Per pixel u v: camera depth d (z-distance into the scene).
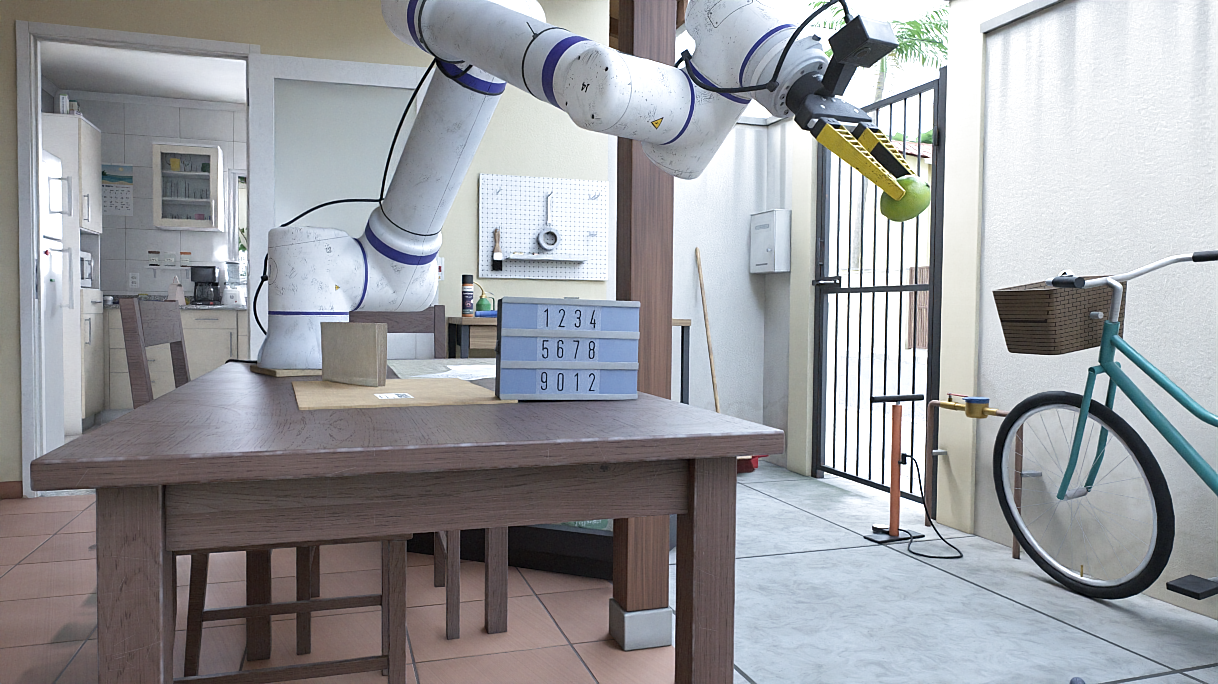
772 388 4.944
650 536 2.196
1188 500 2.535
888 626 2.379
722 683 0.990
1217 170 2.450
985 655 2.182
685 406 1.191
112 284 6.778
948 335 3.498
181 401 1.188
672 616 2.439
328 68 4.109
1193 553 2.521
